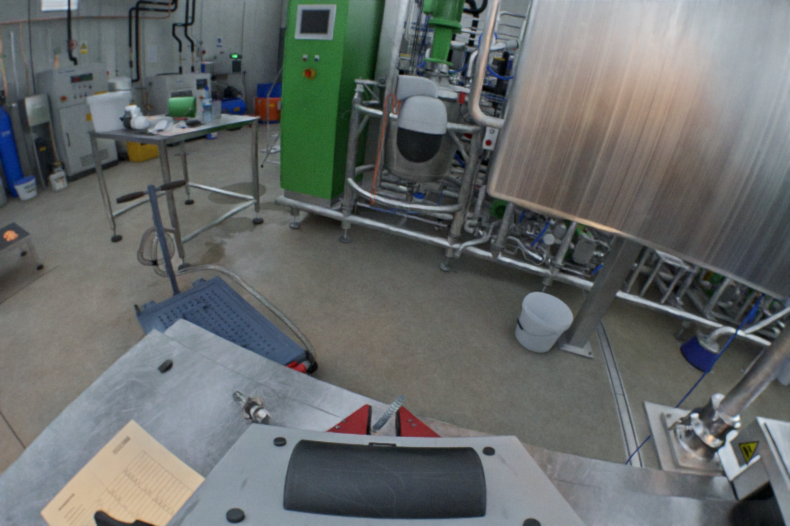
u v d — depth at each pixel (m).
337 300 2.044
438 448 0.113
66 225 2.198
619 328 2.248
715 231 0.361
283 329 1.751
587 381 1.745
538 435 1.408
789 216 0.302
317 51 1.967
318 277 2.215
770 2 0.184
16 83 2.054
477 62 0.400
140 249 1.333
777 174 0.286
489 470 0.120
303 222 2.873
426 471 0.099
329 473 0.095
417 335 1.894
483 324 2.069
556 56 0.328
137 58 3.670
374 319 1.953
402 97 1.567
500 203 2.659
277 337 1.460
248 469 0.105
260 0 5.706
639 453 1.332
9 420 0.814
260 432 0.135
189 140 5.040
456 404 1.519
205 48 5.004
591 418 1.515
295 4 1.813
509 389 1.638
